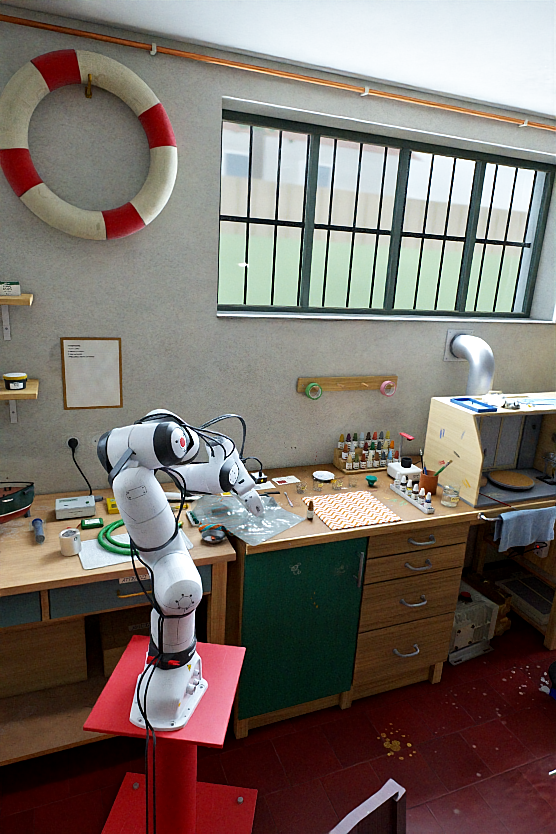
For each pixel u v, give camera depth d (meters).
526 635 2.685
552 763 1.984
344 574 1.952
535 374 2.855
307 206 2.339
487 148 2.479
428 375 2.597
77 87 1.755
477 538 3.008
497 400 2.278
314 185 2.308
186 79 1.866
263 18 1.617
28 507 1.788
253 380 2.267
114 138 1.834
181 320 2.087
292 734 2.040
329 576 1.929
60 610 1.603
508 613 2.851
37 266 1.854
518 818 1.775
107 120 1.812
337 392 2.435
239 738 2.006
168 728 1.296
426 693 2.277
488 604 2.538
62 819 1.686
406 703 2.218
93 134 1.808
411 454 2.692
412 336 2.502
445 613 2.215
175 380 2.143
